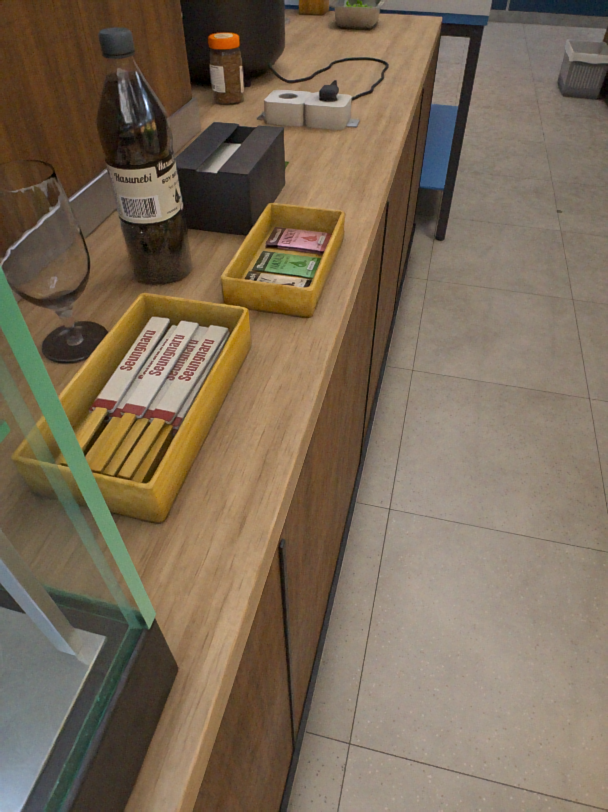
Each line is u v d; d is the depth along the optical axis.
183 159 0.755
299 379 0.572
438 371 1.954
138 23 0.824
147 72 0.873
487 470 1.643
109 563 0.425
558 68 4.753
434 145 2.838
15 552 0.226
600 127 3.709
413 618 1.327
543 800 1.064
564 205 2.871
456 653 1.268
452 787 1.082
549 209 2.838
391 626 1.313
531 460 1.669
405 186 1.403
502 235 2.642
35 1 0.618
